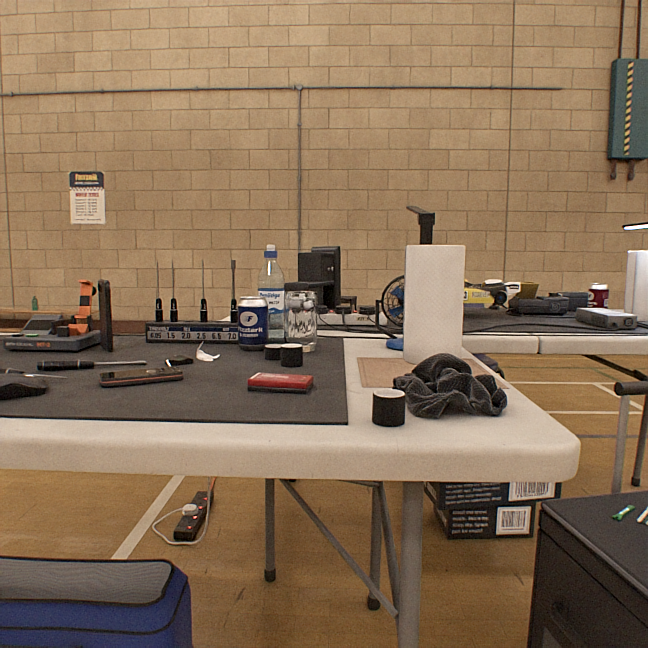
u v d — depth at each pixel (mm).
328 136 5719
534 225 5758
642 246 5739
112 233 5958
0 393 710
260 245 5910
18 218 5978
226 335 1184
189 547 1653
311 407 699
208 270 5972
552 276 5825
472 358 1055
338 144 5726
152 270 5997
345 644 1237
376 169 5749
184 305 6038
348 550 1646
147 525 1783
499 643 1236
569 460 571
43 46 5704
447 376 728
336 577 1505
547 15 5454
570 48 5489
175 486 2091
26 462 593
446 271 944
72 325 1150
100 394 754
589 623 801
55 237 5990
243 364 968
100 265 6013
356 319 1493
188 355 1050
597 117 5574
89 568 1142
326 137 5721
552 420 658
